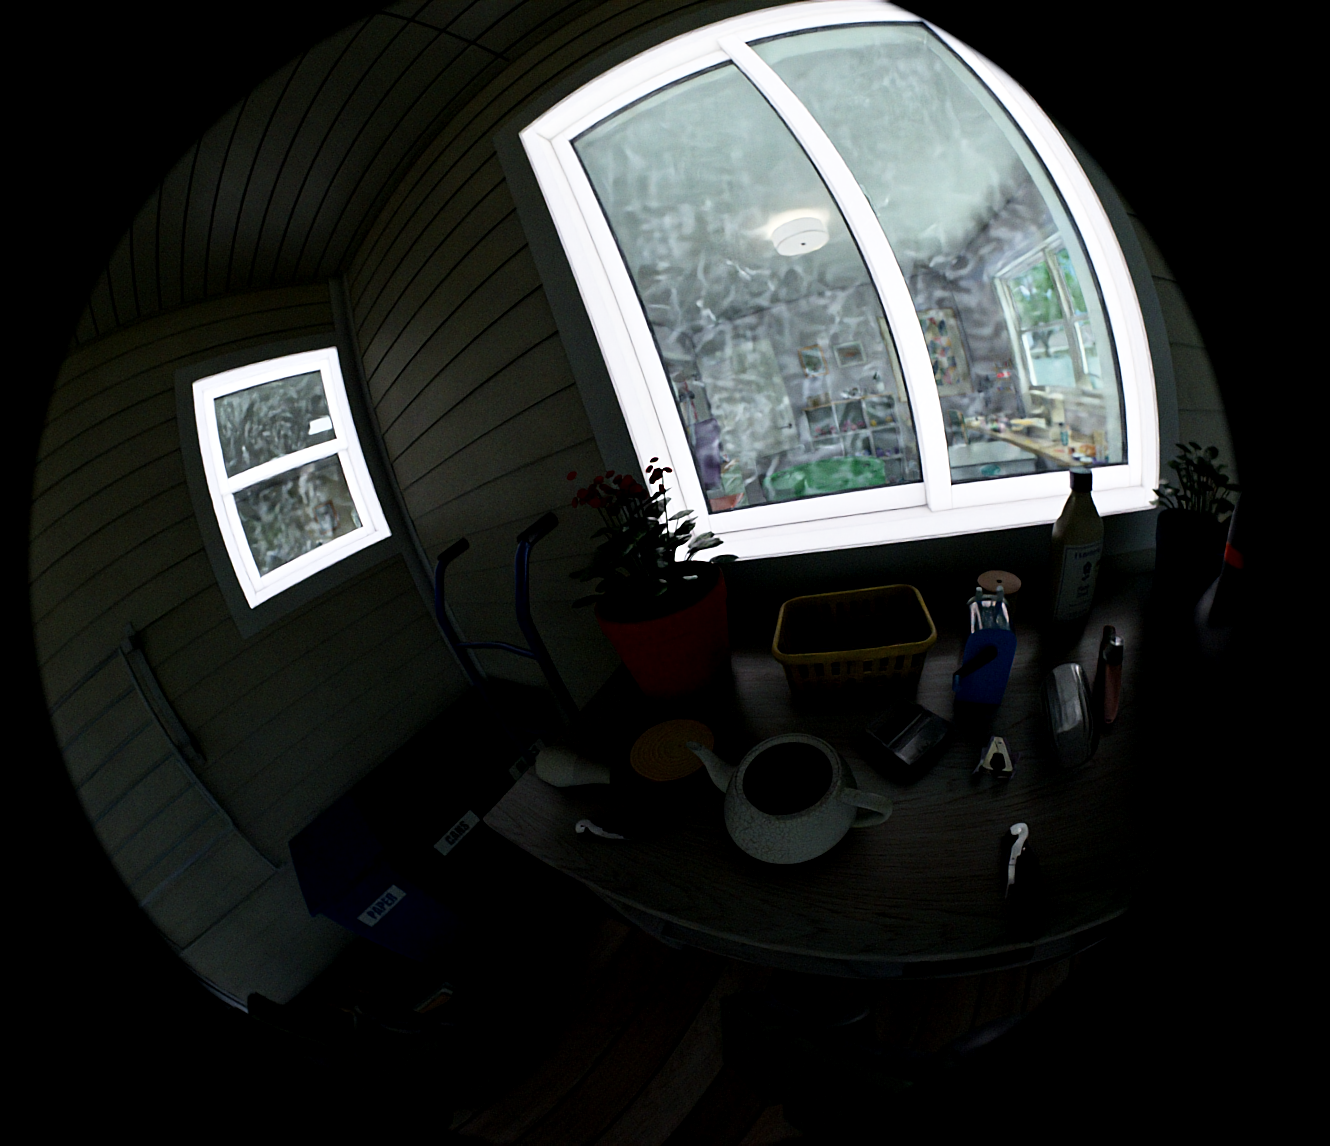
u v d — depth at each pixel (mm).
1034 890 73
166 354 345
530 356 668
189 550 526
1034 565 352
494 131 416
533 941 697
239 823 459
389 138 384
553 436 722
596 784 406
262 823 533
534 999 484
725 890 230
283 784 654
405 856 796
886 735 299
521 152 431
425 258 669
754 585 640
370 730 987
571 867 293
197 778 372
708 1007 416
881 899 161
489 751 926
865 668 413
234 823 443
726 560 468
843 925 155
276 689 733
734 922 196
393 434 1045
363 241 758
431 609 1280
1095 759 115
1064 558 246
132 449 307
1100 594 251
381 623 1103
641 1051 306
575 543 815
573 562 848
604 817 353
